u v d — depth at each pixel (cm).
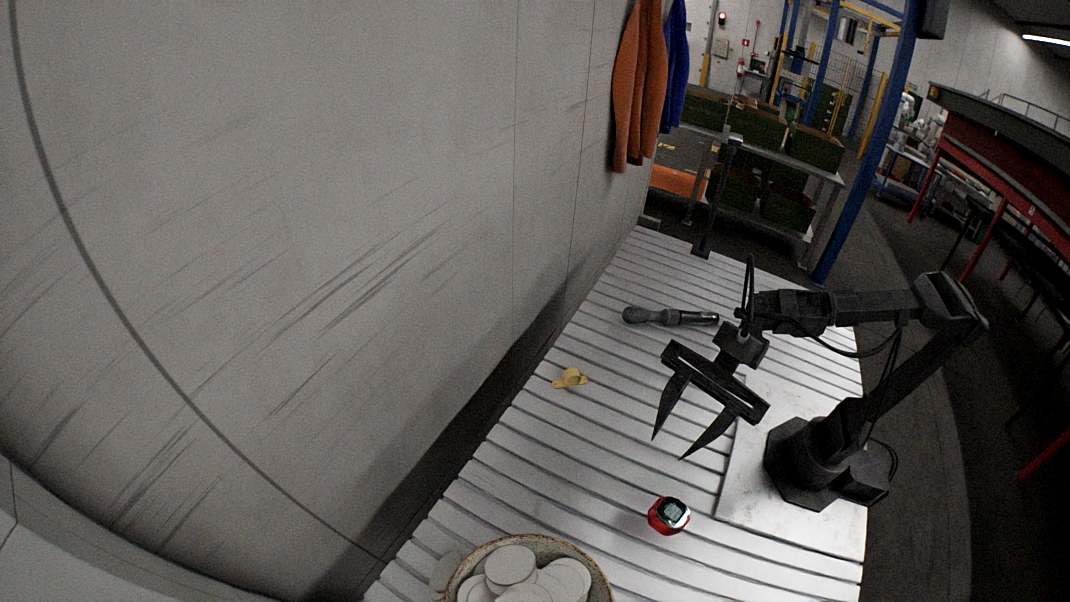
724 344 35.2
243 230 34.0
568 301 163.4
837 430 50.4
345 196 45.9
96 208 17.8
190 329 30.8
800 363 80.0
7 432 9.6
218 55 23.2
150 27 15.6
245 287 36.5
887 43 545.8
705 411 70.8
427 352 78.3
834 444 49.8
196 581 28.5
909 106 325.9
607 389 74.9
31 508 8.5
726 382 42.6
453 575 40.6
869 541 99.9
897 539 96.2
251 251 35.8
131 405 24.7
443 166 61.6
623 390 74.8
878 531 102.1
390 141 49.0
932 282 33.8
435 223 65.7
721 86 886.5
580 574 42.1
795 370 79.4
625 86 118.3
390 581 45.1
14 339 11.2
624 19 106.2
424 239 64.6
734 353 34.5
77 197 15.7
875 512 109.3
